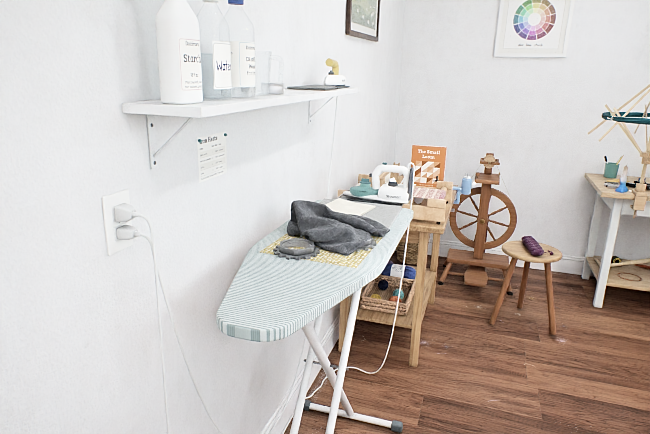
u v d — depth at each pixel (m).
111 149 0.930
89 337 0.931
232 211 1.409
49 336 0.842
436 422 2.081
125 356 1.035
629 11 3.143
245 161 1.451
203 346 1.338
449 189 2.540
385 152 3.452
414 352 2.438
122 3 0.918
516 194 3.632
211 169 1.273
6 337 0.765
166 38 0.898
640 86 3.228
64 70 0.812
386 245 1.461
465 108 3.584
